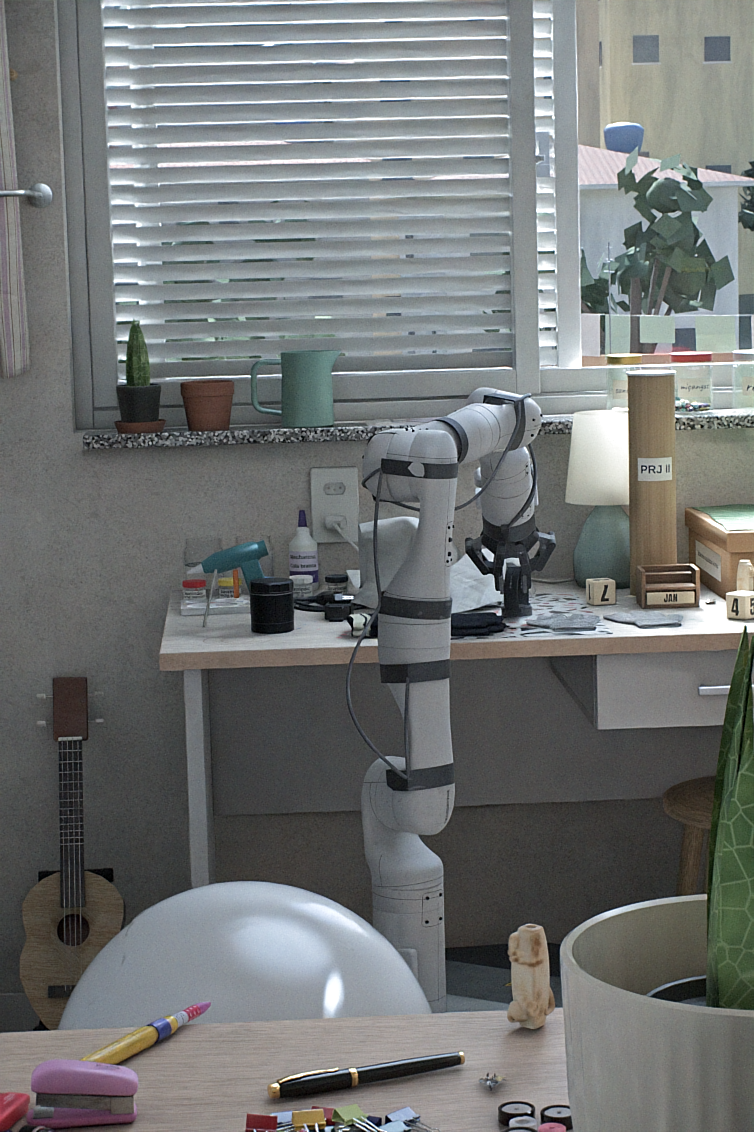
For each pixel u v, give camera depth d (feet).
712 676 11.067
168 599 12.742
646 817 13.061
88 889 12.361
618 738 12.757
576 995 3.995
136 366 12.462
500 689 12.683
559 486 12.782
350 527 12.712
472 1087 5.078
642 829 13.069
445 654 9.807
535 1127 4.800
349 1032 5.452
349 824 12.969
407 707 9.714
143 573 12.715
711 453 12.806
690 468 12.810
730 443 12.804
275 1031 5.473
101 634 12.747
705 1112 3.817
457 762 12.723
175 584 12.733
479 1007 10.099
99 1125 4.913
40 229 12.437
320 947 6.590
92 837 12.895
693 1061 3.807
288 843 12.963
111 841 12.905
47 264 12.463
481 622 11.056
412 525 11.814
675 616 11.303
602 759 12.768
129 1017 6.475
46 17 12.291
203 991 6.438
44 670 12.756
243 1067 5.240
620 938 4.334
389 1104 4.992
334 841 12.977
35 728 12.796
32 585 12.689
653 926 4.377
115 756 12.842
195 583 12.203
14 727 12.788
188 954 6.532
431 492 9.655
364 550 11.960
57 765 12.830
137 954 6.613
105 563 12.696
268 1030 5.481
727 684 11.077
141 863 12.931
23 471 12.604
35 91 12.339
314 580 12.552
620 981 4.336
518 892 13.077
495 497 10.920
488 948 12.749
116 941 6.786
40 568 12.679
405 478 9.675
